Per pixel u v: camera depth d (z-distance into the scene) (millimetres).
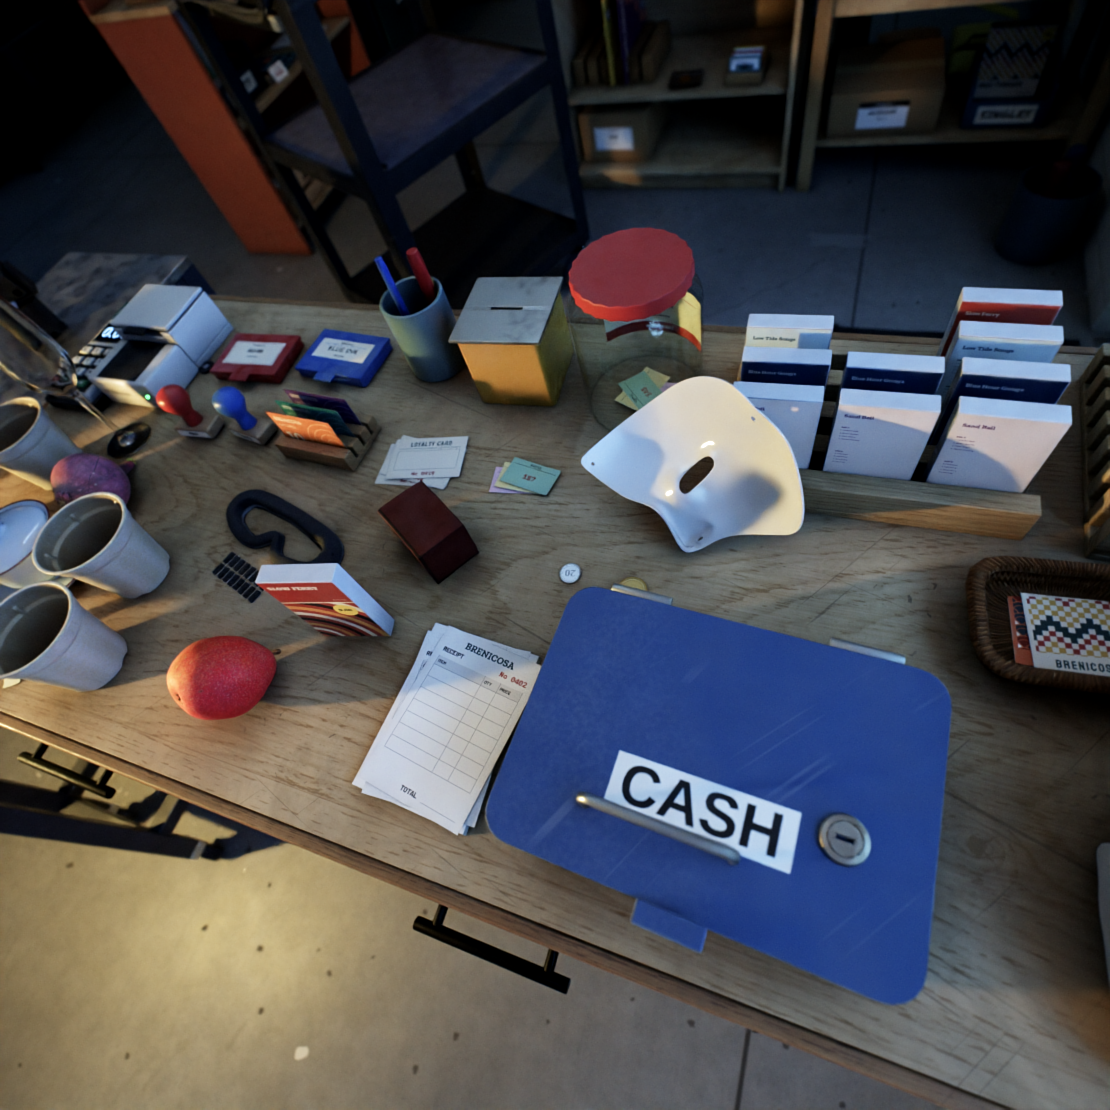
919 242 2003
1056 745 430
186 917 1358
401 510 587
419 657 552
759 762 376
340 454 680
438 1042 1155
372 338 788
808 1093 1023
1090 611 462
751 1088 1040
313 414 685
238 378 798
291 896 1339
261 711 563
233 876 1384
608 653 430
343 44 2758
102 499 635
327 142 1667
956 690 461
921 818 345
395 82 1785
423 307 735
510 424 688
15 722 608
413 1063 1146
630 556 573
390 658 566
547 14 1580
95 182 3507
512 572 588
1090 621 458
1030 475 474
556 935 429
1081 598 468
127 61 2158
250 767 537
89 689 604
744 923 336
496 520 624
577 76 2254
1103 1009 358
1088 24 1971
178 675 516
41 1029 1297
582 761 396
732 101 2493
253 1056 1200
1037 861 399
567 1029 1128
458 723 513
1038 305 485
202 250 2874
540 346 621
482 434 688
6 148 3675
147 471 764
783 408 492
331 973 1248
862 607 507
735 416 501
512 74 1666
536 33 3409
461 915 1257
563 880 446
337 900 1317
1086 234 1848
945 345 539
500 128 2932
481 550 608
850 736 374
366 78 1840
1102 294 1670
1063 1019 359
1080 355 591
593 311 532
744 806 365
